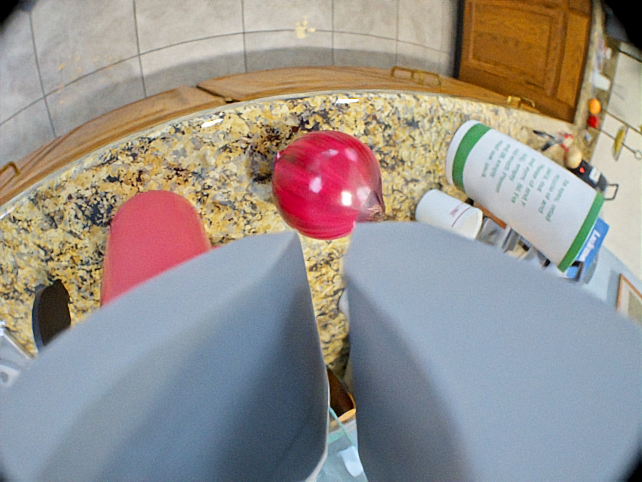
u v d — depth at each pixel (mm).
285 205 161
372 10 859
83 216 139
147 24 536
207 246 150
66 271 149
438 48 1140
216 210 200
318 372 68
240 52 791
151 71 668
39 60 364
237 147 177
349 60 1012
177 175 166
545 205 199
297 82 423
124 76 620
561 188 183
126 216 136
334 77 481
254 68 864
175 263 113
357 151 151
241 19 695
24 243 113
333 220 157
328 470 479
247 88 378
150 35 572
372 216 162
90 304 177
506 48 834
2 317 118
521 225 239
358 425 50
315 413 58
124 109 500
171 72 713
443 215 295
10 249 106
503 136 245
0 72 270
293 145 158
